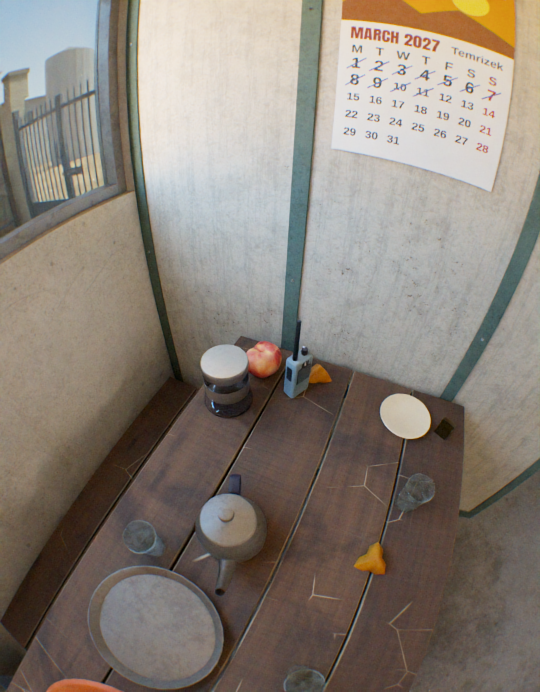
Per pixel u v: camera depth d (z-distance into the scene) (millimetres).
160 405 1082
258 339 936
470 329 631
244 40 374
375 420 715
